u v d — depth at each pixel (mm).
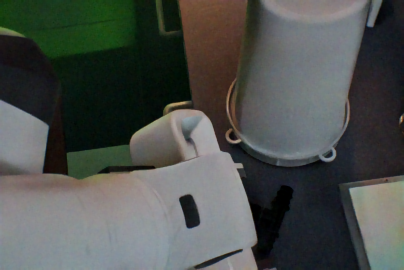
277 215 527
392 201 532
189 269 339
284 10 401
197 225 334
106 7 1910
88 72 1779
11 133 331
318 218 540
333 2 404
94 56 1809
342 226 534
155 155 429
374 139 578
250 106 522
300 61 428
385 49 633
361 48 635
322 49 416
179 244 337
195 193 339
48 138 795
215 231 330
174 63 1774
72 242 276
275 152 556
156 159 428
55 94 362
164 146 424
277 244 530
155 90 1728
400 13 656
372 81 613
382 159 566
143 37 1835
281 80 459
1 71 321
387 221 522
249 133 559
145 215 327
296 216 542
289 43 415
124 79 1757
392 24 649
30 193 276
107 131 1667
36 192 280
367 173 559
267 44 431
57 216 275
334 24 395
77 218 284
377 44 637
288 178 562
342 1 404
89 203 298
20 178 289
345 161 567
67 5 1927
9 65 323
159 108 1695
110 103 1716
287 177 563
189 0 688
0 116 325
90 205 297
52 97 358
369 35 644
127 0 1920
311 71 442
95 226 291
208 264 347
